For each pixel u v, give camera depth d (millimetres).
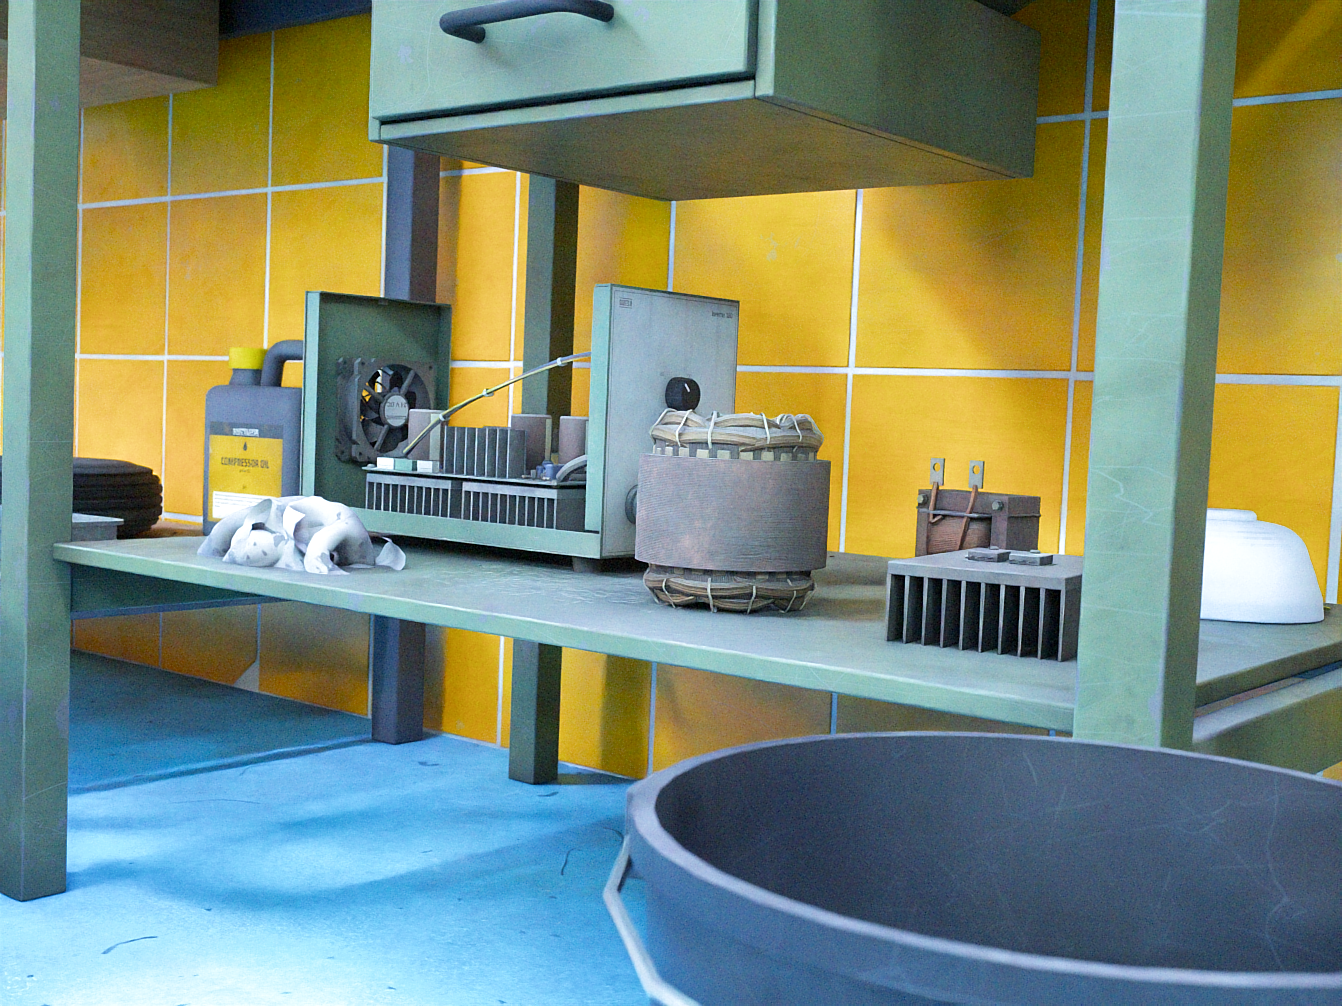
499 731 1655
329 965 1005
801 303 1402
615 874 408
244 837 1287
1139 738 588
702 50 824
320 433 1224
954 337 1307
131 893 1132
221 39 1846
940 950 305
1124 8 585
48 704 1107
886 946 311
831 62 846
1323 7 1117
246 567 997
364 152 1765
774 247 1418
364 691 1787
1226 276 1165
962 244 1300
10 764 1106
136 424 2061
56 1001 928
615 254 1537
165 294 2013
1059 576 739
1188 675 601
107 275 2095
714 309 1097
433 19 951
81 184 2132
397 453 1266
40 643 1099
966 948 307
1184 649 596
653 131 925
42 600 1098
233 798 1409
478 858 1255
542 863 1248
